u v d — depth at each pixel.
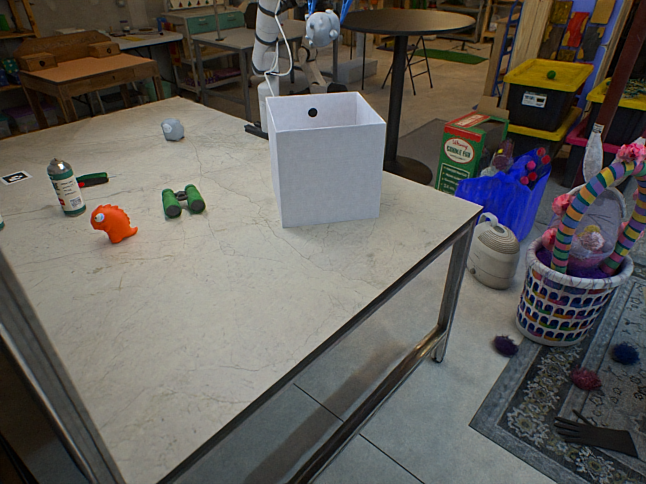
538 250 1.952
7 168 1.740
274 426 1.667
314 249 1.281
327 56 6.862
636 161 1.530
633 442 1.606
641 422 1.680
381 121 1.275
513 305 2.208
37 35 3.697
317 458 1.339
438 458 1.563
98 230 1.370
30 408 1.741
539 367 1.891
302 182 1.297
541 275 1.832
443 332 1.761
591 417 1.696
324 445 1.372
